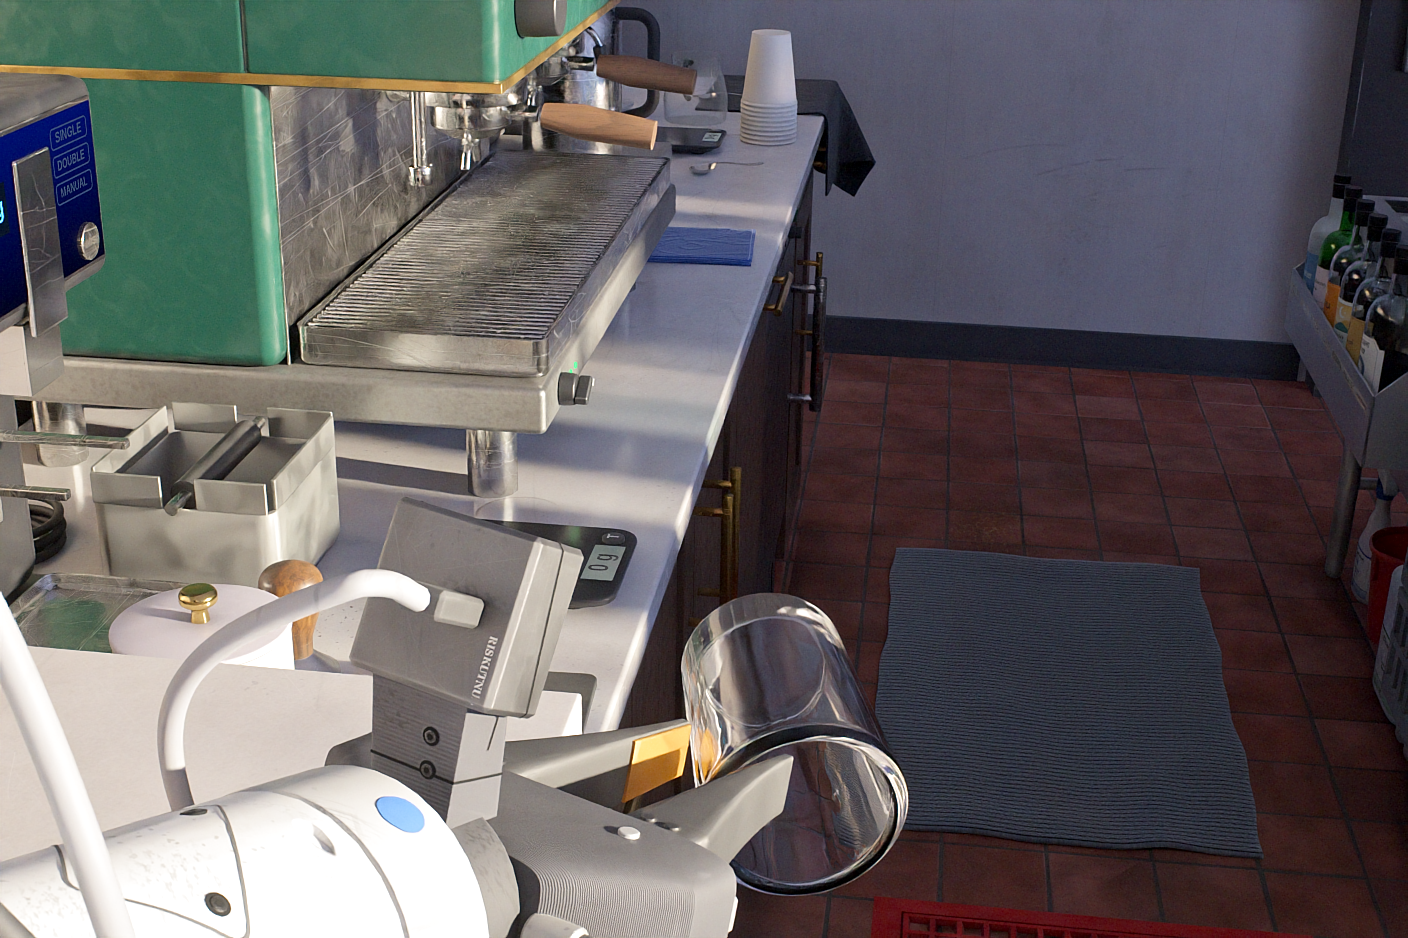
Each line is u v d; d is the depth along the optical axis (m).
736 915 2.484
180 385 1.460
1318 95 4.337
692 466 1.582
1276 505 3.856
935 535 3.675
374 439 1.626
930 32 4.399
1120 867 2.604
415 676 0.414
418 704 0.417
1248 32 4.302
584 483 1.541
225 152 1.379
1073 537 3.681
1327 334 3.026
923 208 4.569
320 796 0.389
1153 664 3.169
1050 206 4.525
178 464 1.425
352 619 1.299
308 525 1.346
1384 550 3.296
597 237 1.728
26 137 1.036
